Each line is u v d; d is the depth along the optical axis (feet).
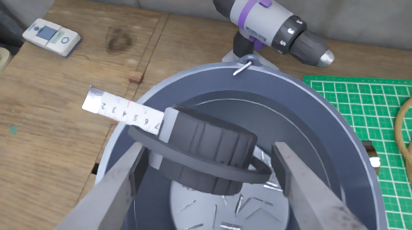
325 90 1.846
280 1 1.939
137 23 2.339
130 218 1.032
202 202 1.556
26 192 1.693
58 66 2.180
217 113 1.436
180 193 1.592
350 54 1.988
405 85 1.810
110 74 2.093
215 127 0.493
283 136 1.360
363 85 1.838
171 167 0.503
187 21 2.297
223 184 0.498
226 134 0.494
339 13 1.883
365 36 2.001
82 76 2.108
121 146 1.054
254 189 1.565
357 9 1.806
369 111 1.742
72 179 1.709
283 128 1.309
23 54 2.280
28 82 2.127
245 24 1.306
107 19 2.397
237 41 1.575
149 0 2.352
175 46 2.173
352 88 1.835
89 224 0.311
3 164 1.801
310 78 1.903
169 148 0.436
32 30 2.279
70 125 1.903
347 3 1.787
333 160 1.029
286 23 1.192
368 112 1.739
